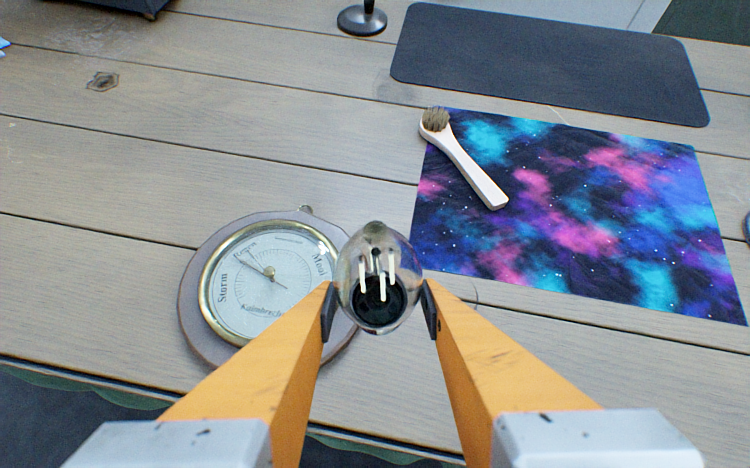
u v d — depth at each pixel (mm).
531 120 587
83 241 455
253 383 84
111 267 439
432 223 484
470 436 87
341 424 364
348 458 1015
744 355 413
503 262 459
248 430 62
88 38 657
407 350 402
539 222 490
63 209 477
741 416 380
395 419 368
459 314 122
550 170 536
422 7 738
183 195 495
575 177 531
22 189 491
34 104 570
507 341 102
